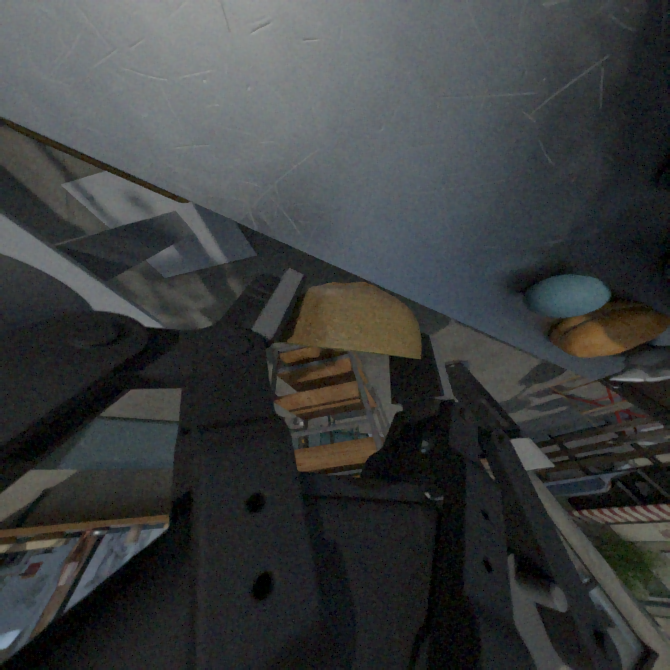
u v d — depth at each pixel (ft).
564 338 1.019
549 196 0.590
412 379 0.286
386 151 0.482
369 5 0.341
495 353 6.211
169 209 2.660
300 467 2.927
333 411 4.673
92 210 2.590
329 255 0.660
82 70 0.361
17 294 0.964
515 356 6.464
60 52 0.346
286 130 0.440
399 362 0.323
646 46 0.401
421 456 0.202
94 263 1.518
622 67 0.419
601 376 1.635
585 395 9.968
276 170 0.488
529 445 4.432
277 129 0.438
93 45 0.344
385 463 0.223
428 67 0.395
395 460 0.218
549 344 1.197
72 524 4.453
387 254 0.677
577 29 0.378
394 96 0.418
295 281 0.225
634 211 0.647
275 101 0.408
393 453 0.228
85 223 2.718
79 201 2.514
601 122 0.480
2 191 2.403
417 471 0.191
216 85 0.387
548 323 1.043
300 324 0.232
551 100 0.444
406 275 0.745
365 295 0.233
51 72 0.359
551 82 0.425
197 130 0.428
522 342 1.153
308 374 4.632
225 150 0.454
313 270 3.552
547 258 0.748
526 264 0.759
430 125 0.456
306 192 0.527
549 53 0.396
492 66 0.401
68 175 2.357
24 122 0.398
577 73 0.419
